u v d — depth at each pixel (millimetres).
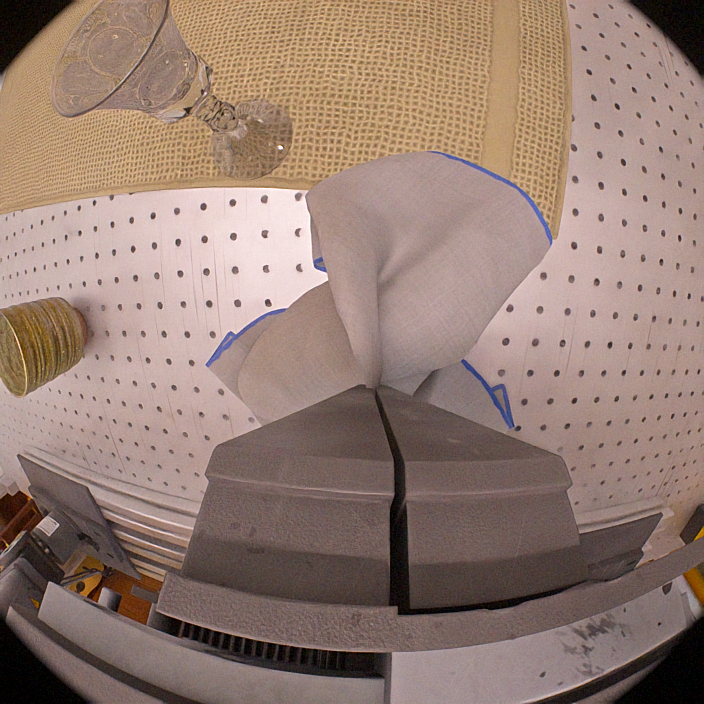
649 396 218
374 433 54
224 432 269
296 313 163
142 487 313
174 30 63
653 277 188
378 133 182
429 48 157
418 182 166
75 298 246
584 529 241
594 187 176
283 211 207
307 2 149
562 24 130
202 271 226
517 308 211
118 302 241
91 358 264
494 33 145
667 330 198
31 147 194
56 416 302
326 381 141
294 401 156
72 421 298
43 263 238
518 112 165
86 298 244
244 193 205
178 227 217
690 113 129
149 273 230
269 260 219
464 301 141
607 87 145
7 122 182
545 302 207
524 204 131
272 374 157
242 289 227
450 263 140
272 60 169
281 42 163
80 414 292
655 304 194
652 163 159
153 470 299
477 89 164
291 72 172
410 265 152
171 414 270
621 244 185
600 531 218
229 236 216
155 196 210
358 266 133
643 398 220
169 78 78
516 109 165
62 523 273
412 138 181
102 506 292
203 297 232
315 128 185
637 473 245
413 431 57
